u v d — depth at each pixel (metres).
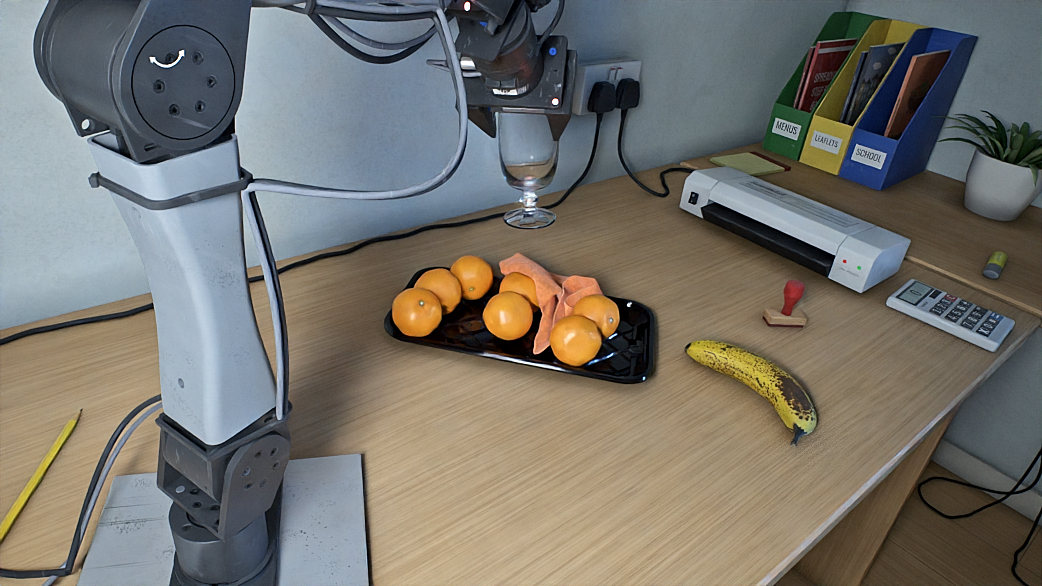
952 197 1.435
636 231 1.142
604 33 1.193
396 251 1.007
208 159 0.347
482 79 0.626
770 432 0.726
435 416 0.703
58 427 0.641
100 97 0.303
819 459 0.696
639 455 0.679
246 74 0.834
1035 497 1.613
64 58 0.310
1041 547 1.561
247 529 0.476
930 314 0.951
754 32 1.480
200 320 0.385
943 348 0.904
